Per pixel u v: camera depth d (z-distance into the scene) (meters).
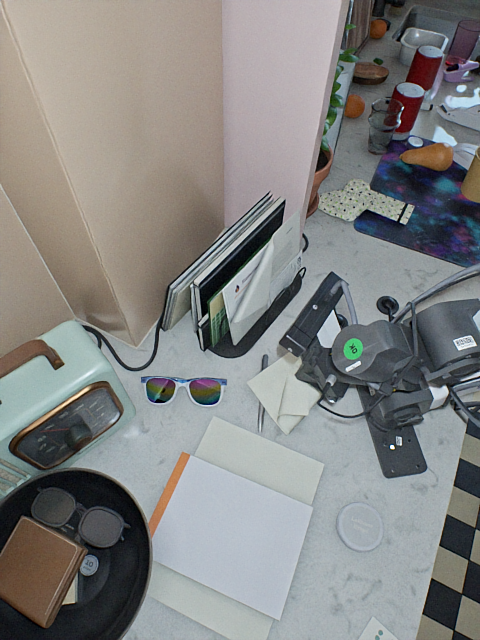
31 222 0.558
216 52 0.588
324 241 0.897
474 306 0.463
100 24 0.384
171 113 0.550
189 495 0.603
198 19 0.517
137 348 0.749
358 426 0.680
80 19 0.362
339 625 0.534
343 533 0.575
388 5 1.573
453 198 0.976
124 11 0.403
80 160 0.435
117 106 0.452
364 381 0.522
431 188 0.993
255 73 0.612
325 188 0.989
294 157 0.694
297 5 0.515
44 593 0.483
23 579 0.498
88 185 0.462
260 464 0.637
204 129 0.649
